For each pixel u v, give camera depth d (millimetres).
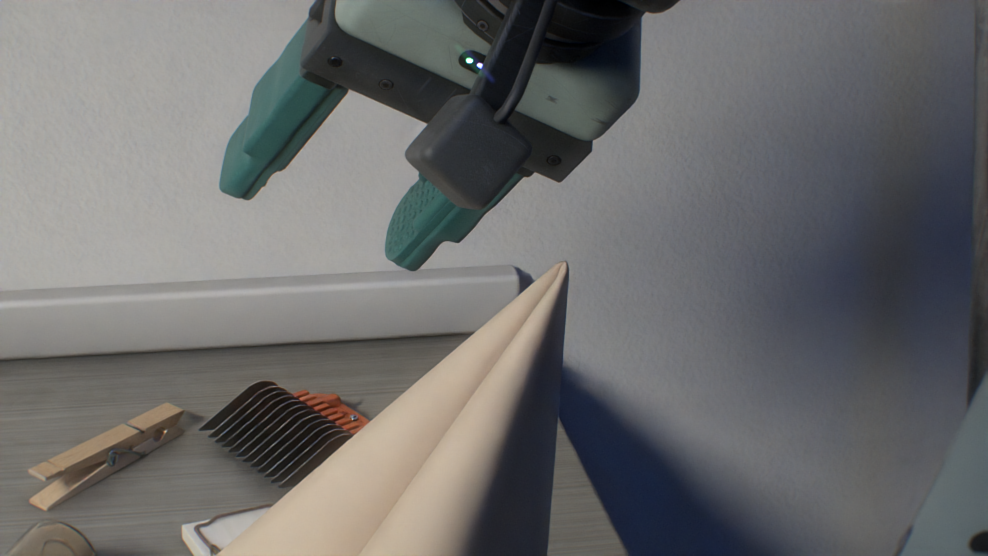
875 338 1063
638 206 1001
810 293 1043
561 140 662
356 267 982
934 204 1037
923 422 1093
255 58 927
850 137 1010
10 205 931
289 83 669
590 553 828
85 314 944
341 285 968
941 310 1065
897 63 998
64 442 884
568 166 672
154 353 961
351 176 961
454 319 987
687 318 1033
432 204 709
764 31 976
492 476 589
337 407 910
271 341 971
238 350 968
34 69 906
